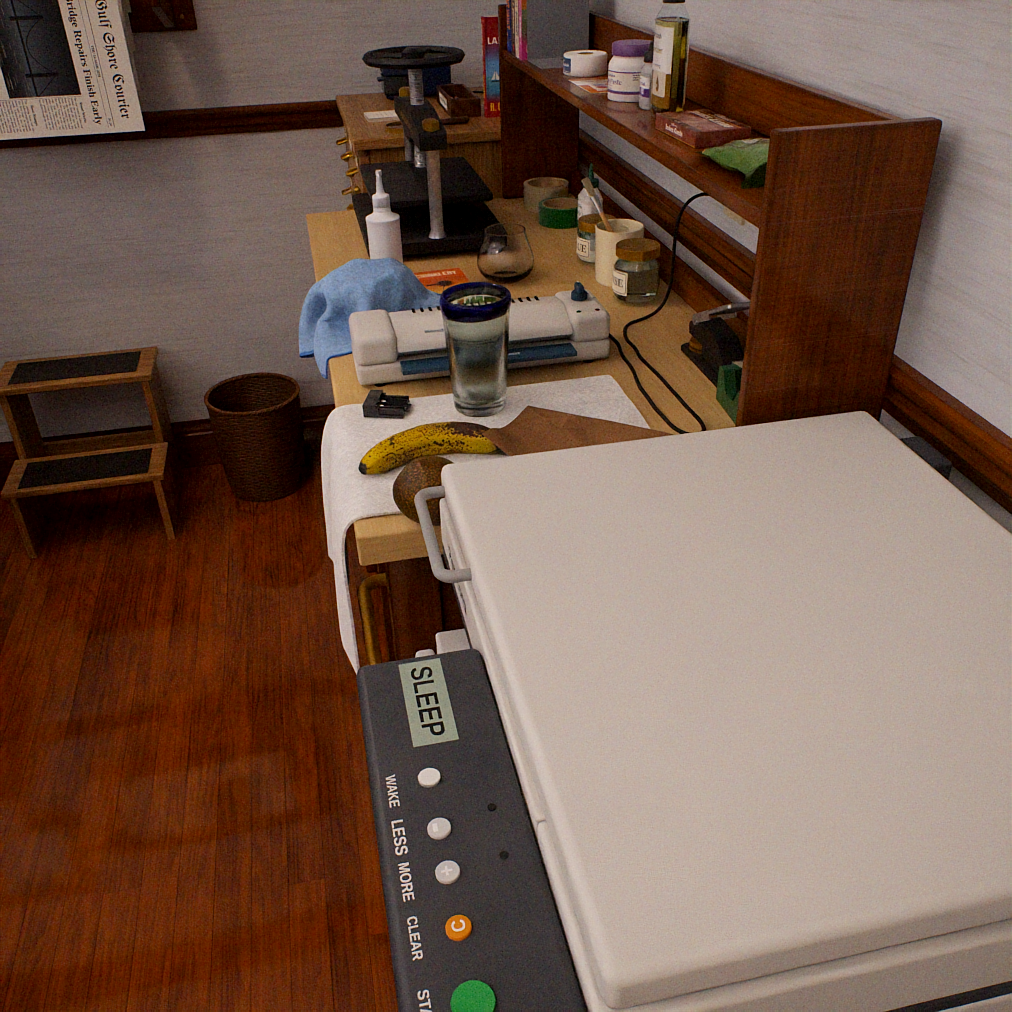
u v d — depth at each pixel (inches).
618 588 30.58
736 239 57.14
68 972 61.94
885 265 38.75
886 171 36.60
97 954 62.94
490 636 29.78
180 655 87.53
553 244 72.43
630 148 72.89
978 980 22.89
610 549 32.39
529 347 52.77
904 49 39.46
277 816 72.00
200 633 90.08
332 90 98.41
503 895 23.68
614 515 34.14
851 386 41.54
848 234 37.65
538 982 21.78
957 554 31.72
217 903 65.91
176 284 105.26
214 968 61.93
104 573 98.44
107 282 103.58
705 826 22.79
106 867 68.57
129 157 97.61
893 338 40.70
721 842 22.40
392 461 43.77
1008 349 35.88
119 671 85.90
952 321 38.80
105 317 105.48
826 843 22.32
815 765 24.29
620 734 25.32
